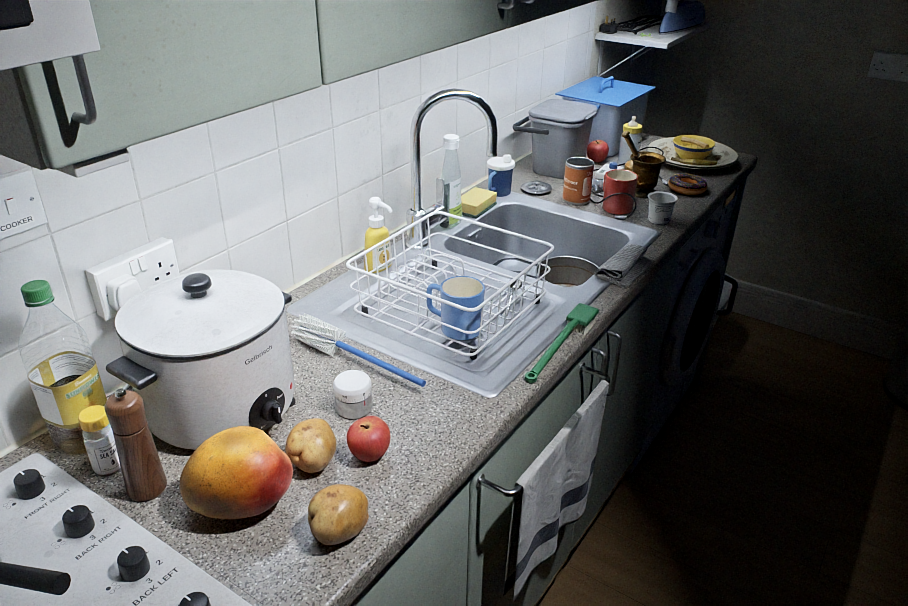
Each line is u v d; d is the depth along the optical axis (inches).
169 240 48.51
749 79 110.19
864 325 115.28
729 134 115.28
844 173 108.27
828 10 100.69
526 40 81.41
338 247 64.95
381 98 63.70
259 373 43.25
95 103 29.71
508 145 85.21
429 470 43.37
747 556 82.37
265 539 38.89
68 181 42.58
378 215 62.39
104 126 30.33
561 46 88.79
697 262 88.68
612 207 74.45
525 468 55.66
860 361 114.69
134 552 36.43
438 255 64.98
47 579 30.29
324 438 42.16
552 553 56.99
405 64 65.05
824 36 102.27
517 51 80.49
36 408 45.24
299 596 35.92
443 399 49.06
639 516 87.24
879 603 77.31
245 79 35.60
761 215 117.83
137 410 38.46
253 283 46.10
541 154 82.45
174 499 41.24
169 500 41.17
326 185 61.18
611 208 74.56
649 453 96.50
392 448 44.96
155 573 36.69
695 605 76.90
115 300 45.41
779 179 113.88
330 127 59.84
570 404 60.15
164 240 48.59
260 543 38.66
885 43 98.59
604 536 84.61
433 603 48.50
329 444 42.34
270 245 57.84
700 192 78.74
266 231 57.05
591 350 60.27
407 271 58.56
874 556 82.53
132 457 39.45
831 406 105.16
